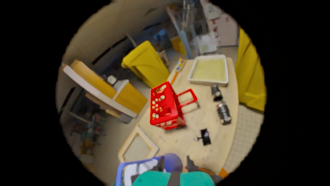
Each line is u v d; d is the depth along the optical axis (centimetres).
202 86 46.3
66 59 50.6
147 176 5.0
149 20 211.7
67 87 99.8
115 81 140.7
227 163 36.2
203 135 25.9
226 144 18.7
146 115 60.4
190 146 28.0
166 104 33.7
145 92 240.3
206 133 25.6
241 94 48.9
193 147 26.9
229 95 30.3
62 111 112.3
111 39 157.2
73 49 53.4
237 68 57.5
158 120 29.2
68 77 85.1
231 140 18.2
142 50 108.0
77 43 53.1
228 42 131.3
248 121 45.9
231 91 30.5
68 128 183.1
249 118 46.5
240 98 53.1
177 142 32.9
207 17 108.3
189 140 30.3
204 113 34.7
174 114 26.7
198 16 232.2
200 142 26.6
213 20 105.9
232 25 81.1
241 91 46.8
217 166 14.9
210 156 19.7
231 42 123.8
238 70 56.8
